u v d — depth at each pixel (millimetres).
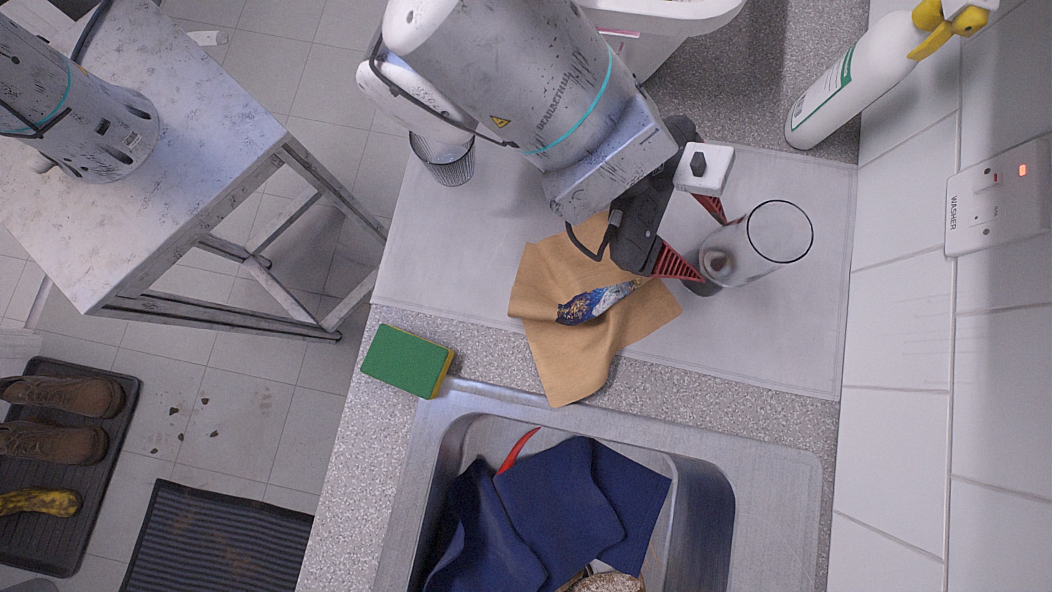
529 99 279
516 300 536
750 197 617
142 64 701
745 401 569
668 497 707
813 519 539
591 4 446
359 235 1549
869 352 535
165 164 669
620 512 700
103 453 1399
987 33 462
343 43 1687
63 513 1356
